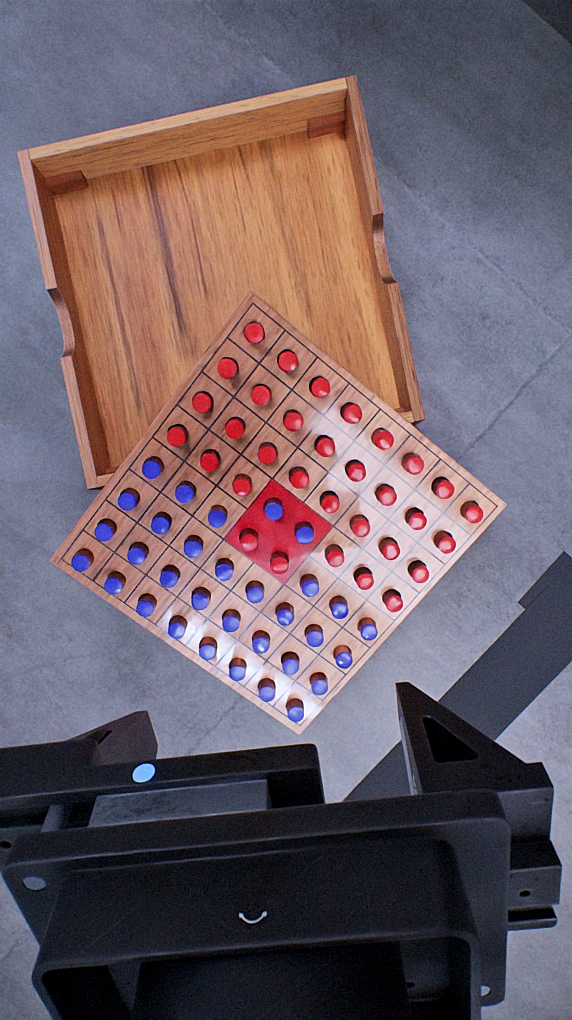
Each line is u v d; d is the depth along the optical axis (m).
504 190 0.357
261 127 0.342
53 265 0.331
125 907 0.123
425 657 0.365
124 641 0.369
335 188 0.354
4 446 0.369
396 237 0.360
